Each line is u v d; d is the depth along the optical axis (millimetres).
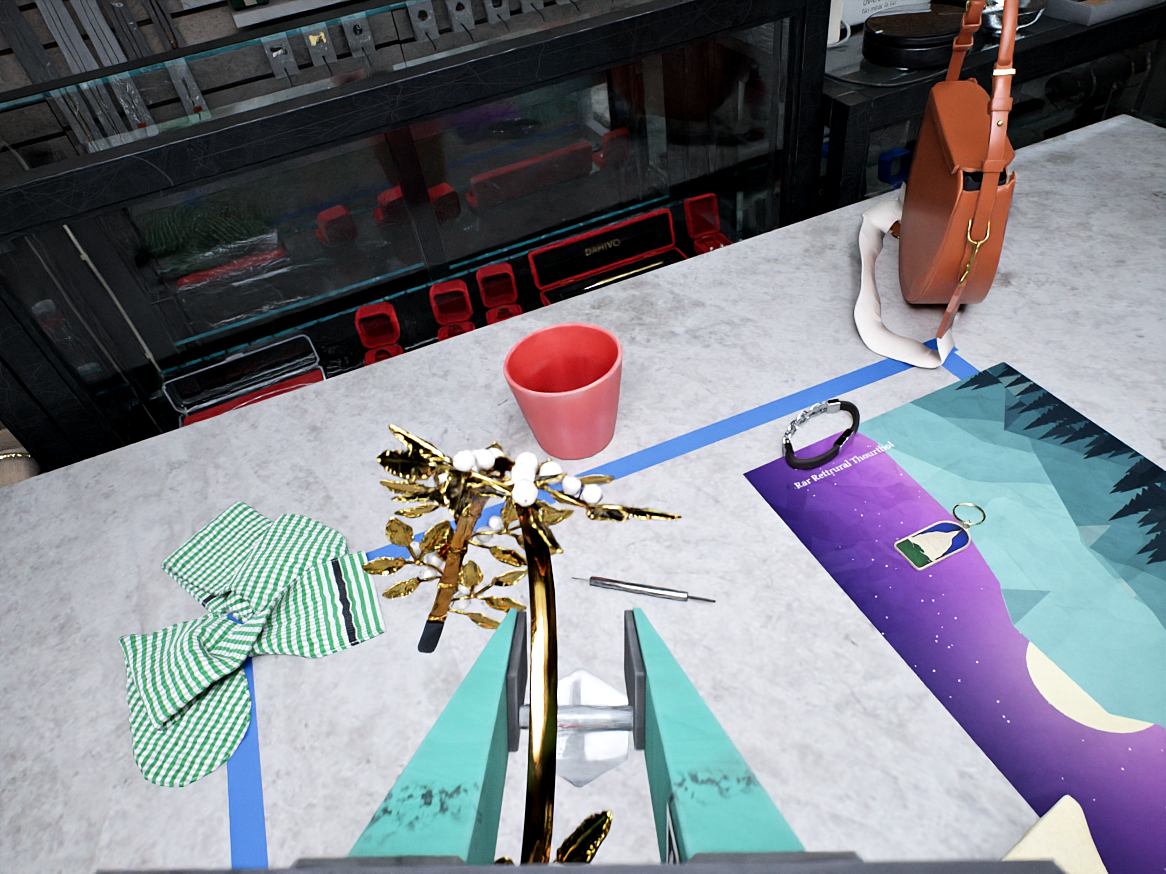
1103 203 928
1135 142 1022
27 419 843
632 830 488
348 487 745
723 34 886
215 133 743
